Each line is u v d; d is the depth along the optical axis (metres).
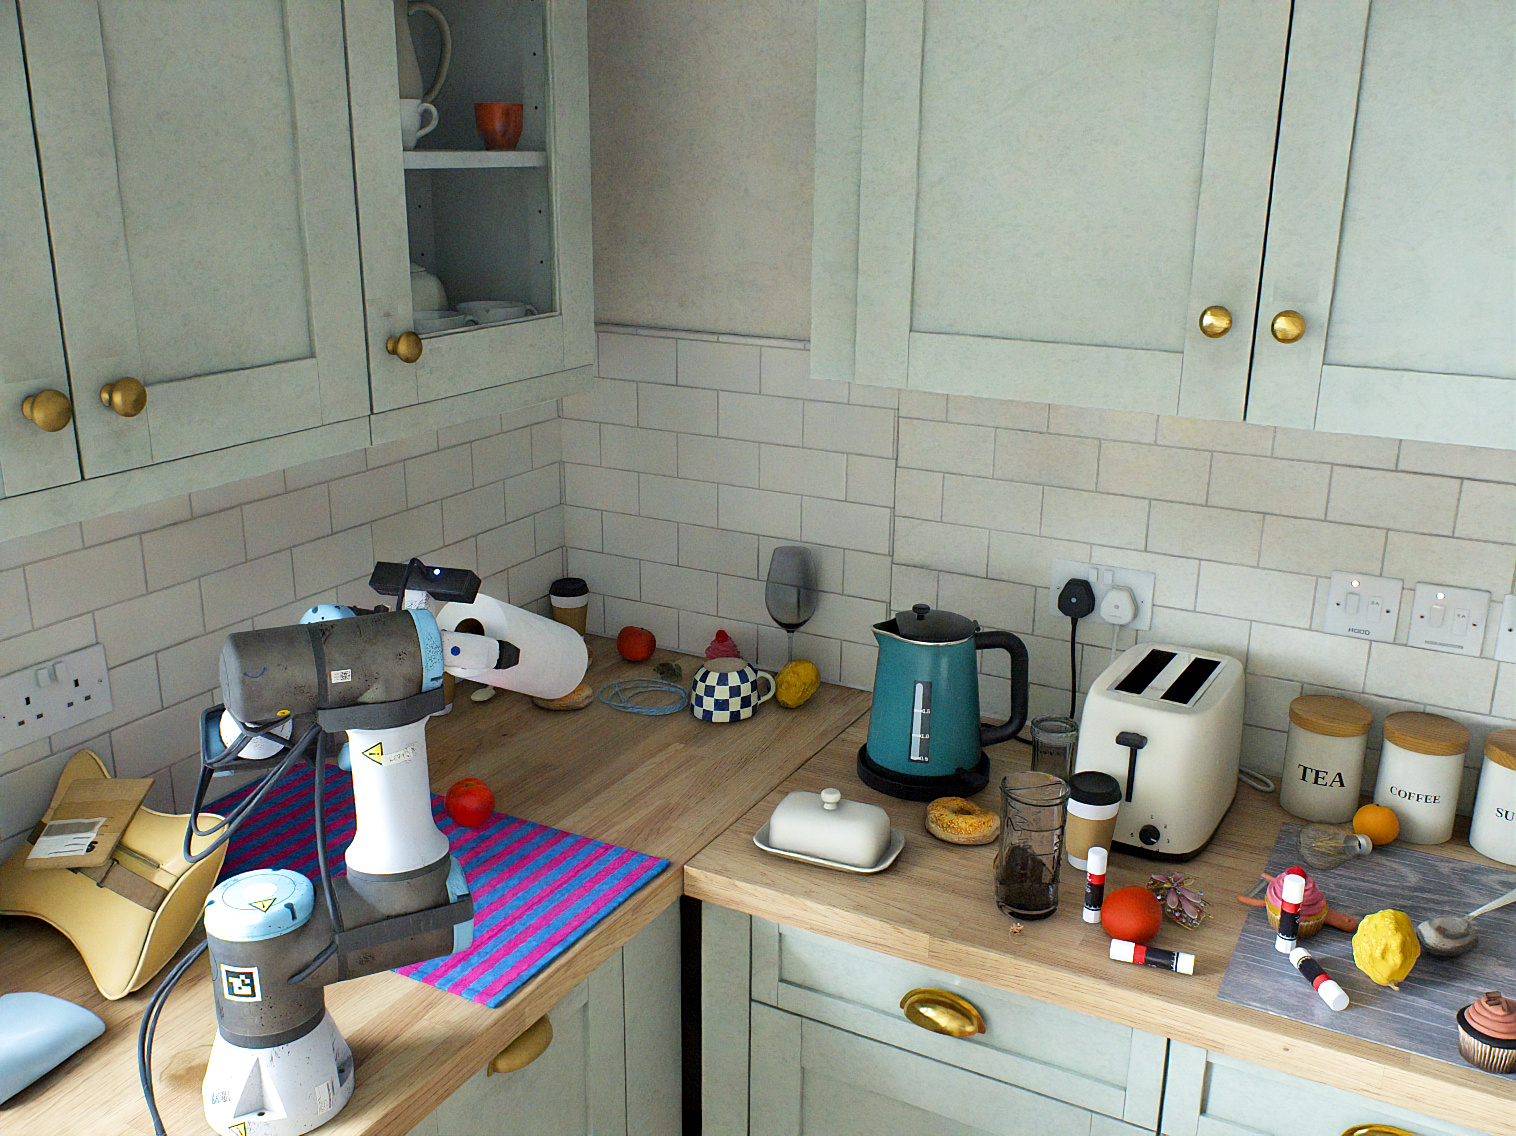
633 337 2.227
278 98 1.329
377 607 1.418
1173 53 1.450
